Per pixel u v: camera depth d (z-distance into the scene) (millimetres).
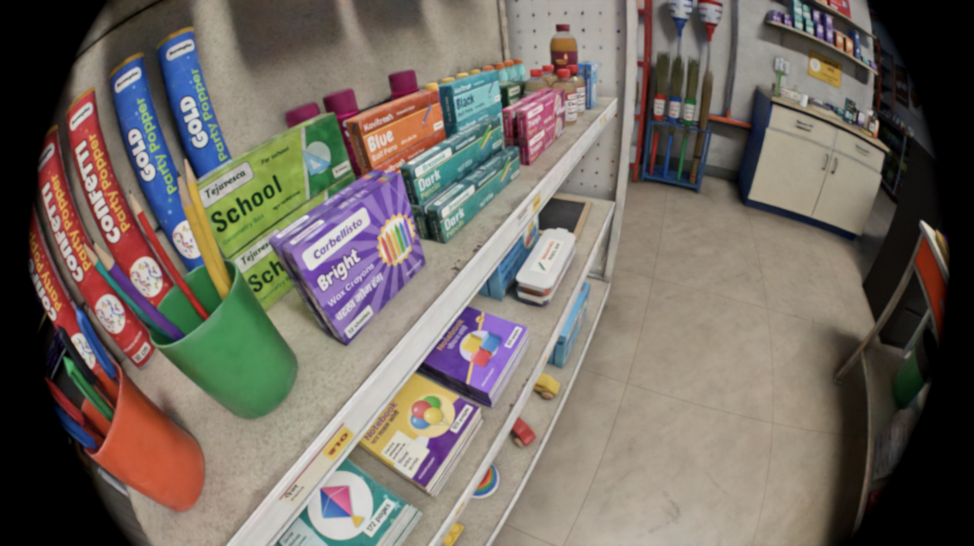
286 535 284
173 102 211
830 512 387
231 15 262
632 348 1157
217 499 132
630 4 636
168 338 149
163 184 223
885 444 285
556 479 827
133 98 159
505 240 363
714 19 1398
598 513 723
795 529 437
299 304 285
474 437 489
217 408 193
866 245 1323
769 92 1420
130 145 178
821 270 1267
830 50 1044
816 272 1266
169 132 253
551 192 468
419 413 469
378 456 421
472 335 583
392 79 488
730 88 1699
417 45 577
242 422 185
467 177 362
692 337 1146
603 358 1144
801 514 469
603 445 888
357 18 438
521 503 781
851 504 332
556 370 961
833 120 1097
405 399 490
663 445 846
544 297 675
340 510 325
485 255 329
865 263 1206
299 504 165
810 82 1315
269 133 384
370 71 504
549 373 955
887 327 744
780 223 1645
